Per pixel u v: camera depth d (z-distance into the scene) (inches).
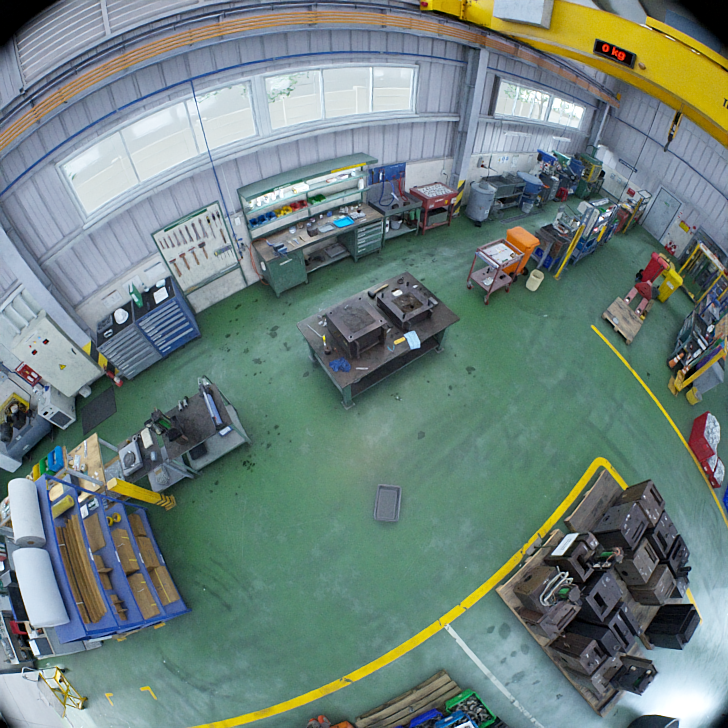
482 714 68.60
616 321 181.64
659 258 194.44
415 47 110.97
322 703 82.24
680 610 64.72
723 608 61.79
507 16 62.19
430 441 146.60
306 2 59.13
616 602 75.62
